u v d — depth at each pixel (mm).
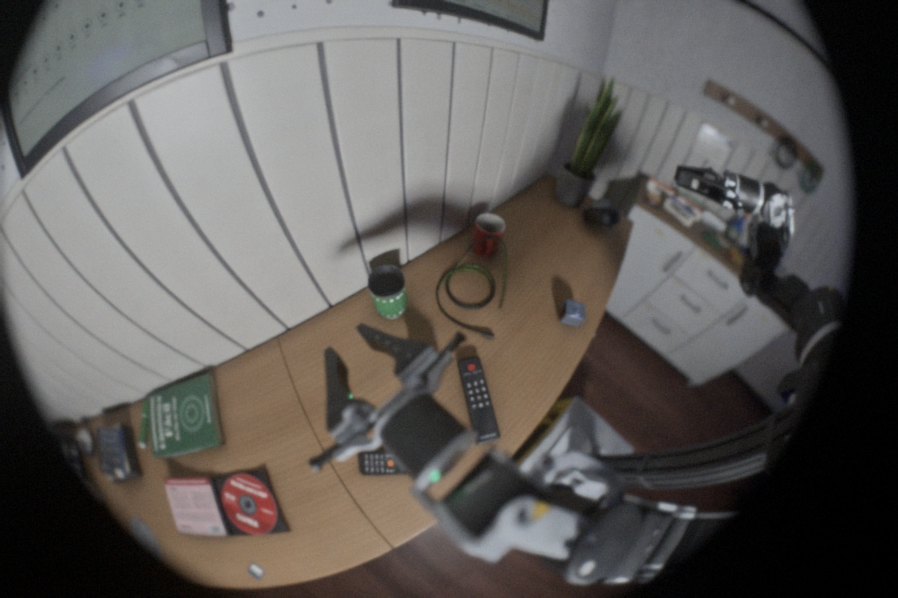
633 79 826
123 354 143
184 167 172
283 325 404
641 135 917
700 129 609
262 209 268
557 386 317
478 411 289
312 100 242
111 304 128
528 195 818
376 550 105
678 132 726
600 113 566
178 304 219
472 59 363
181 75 128
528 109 581
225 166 208
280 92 212
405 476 215
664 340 763
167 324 210
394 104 321
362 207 388
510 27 350
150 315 183
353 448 113
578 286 495
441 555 274
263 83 194
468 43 340
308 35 195
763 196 102
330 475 203
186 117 152
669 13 481
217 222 228
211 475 132
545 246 610
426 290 506
